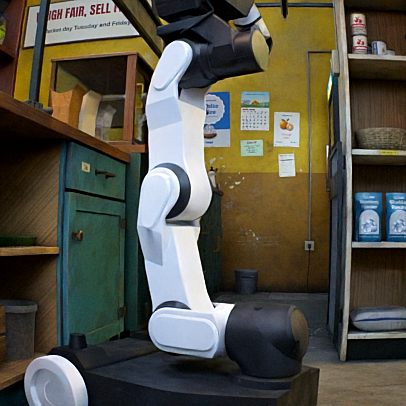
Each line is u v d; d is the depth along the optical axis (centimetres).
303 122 492.9
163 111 137.1
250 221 495.6
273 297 446.1
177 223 143.8
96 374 123.0
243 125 502.5
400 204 214.2
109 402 120.5
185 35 145.6
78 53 538.4
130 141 235.3
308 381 124.9
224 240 498.6
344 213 221.7
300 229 487.0
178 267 133.5
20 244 150.8
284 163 493.5
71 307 164.8
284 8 403.3
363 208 216.4
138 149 228.1
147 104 138.3
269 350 117.2
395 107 239.7
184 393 111.2
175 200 131.1
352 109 243.4
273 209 492.6
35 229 164.2
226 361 142.5
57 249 161.2
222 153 504.3
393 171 238.1
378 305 235.3
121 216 215.4
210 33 131.7
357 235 217.8
